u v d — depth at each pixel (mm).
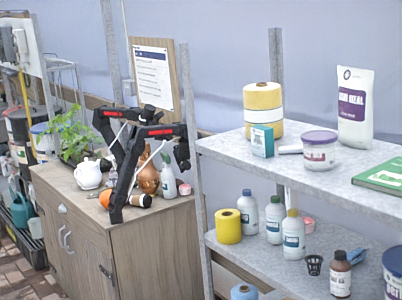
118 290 2548
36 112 4172
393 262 1381
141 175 2683
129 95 3279
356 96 1590
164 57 2815
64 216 2976
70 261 3110
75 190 2924
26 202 4179
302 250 1724
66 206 2891
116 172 2976
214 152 1746
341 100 1651
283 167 1532
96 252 2637
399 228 1176
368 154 1571
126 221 2480
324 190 1350
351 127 1624
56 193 2999
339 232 1889
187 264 2741
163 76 2875
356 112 1597
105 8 3381
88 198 2789
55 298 3497
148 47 2937
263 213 2096
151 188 2698
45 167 3361
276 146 1721
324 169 1470
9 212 4539
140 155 2442
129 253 2532
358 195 1299
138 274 2586
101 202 2596
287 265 1709
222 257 2850
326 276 1628
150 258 2605
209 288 2058
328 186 1369
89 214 2594
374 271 1630
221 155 1714
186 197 2686
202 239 1957
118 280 2530
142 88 3124
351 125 1623
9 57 3933
